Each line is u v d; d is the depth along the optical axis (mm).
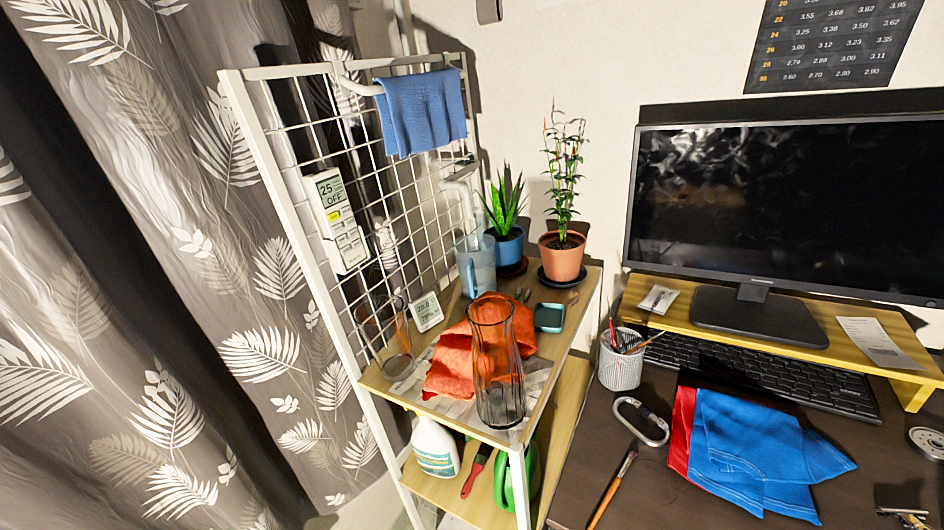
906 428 560
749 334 652
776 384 640
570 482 552
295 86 526
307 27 589
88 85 368
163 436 453
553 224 966
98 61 365
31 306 346
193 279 489
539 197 946
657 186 662
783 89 605
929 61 525
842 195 544
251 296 539
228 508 547
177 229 456
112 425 450
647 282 844
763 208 601
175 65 423
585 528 496
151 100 401
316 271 549
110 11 363
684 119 706
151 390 434
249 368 580
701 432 571
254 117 438
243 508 567
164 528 517
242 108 425
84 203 410
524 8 747
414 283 914
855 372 640
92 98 373
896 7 514
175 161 430
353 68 556
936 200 499
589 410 658
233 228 499
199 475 501
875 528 457
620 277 946
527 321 689
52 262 346
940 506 469
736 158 584
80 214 409
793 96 613
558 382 1019
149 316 484
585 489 541
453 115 716
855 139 507
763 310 695
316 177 500
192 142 442
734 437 555
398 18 806
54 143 381
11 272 330
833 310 688
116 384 404
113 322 395
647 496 522
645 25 664
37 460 381
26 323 370
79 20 349
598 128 791
